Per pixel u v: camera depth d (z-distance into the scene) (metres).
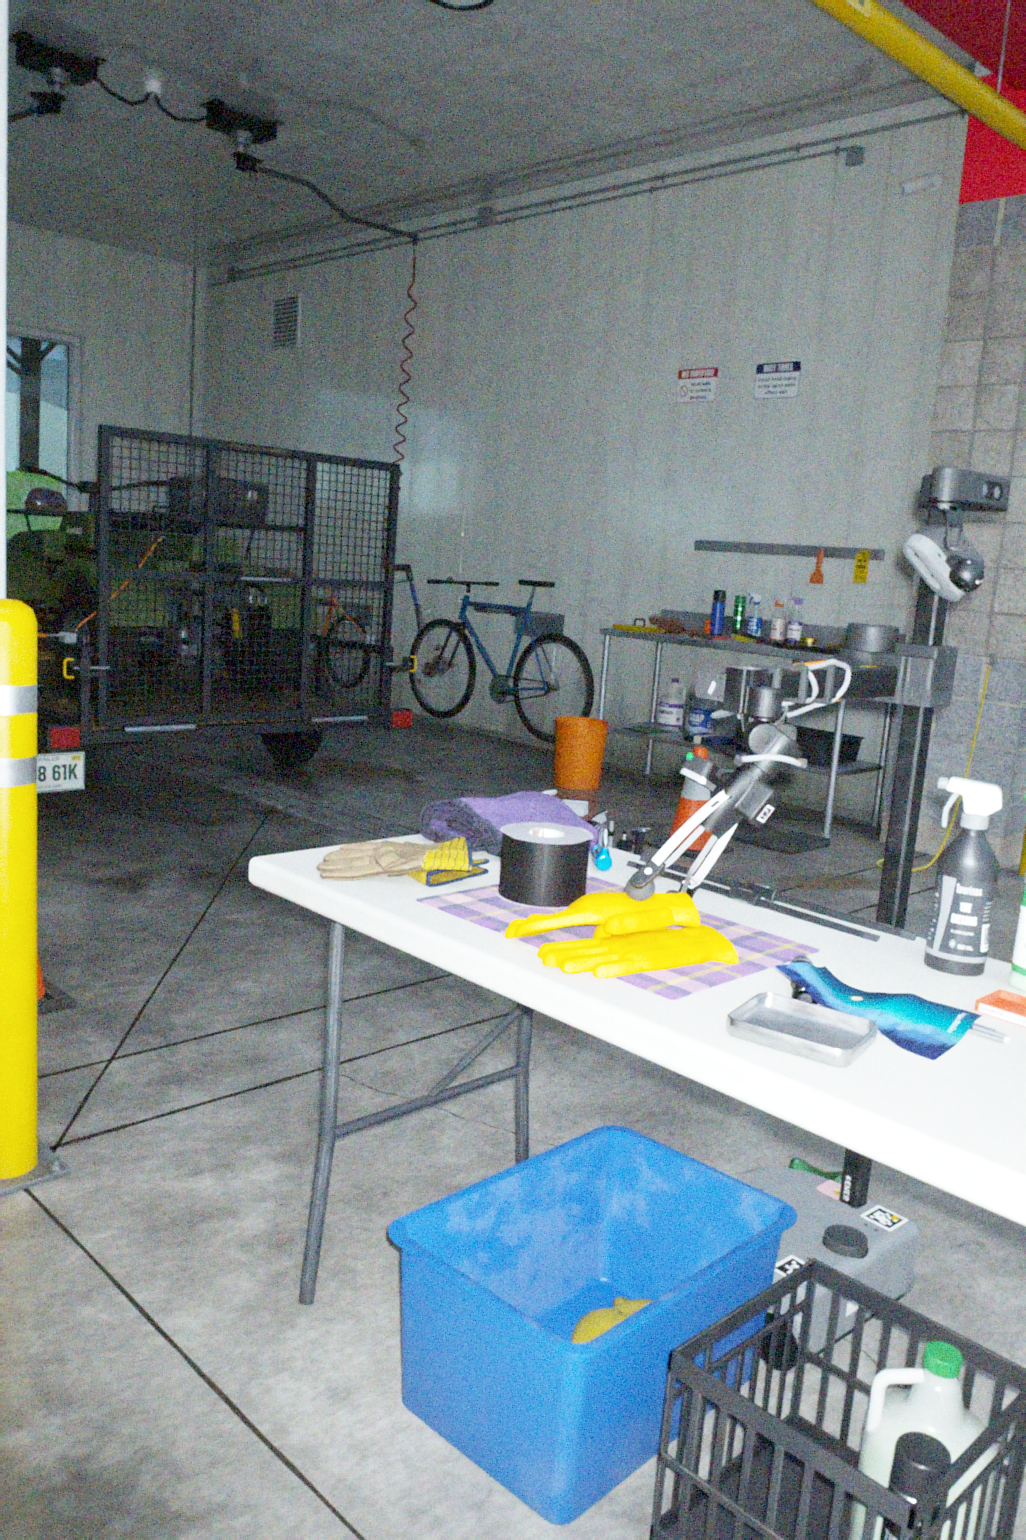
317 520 9.669
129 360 10.267
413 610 8.881
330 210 8.504
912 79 5.579
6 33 2.102
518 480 7.998
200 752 6.947
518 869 1.710
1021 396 5.199
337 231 9.058
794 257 6.384
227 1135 2.499
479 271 8.121
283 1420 1.693
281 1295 1.977
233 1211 2.216
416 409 8.694
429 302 8.508
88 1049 2.863
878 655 1.931
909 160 5.882
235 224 9.055
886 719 6.123
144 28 5.620
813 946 1.628
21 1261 2.015
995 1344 1.979
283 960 3.575
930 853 5.645
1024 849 5.256
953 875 1.531
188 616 5.366
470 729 8.514
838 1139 1.147
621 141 6.700
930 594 1.897
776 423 6.540
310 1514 1.529
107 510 4.657
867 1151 1.125
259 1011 3.173
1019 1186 1.021
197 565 5.823
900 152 5.912
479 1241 1.833
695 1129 2.678
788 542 6.541
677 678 7.159
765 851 5.452
